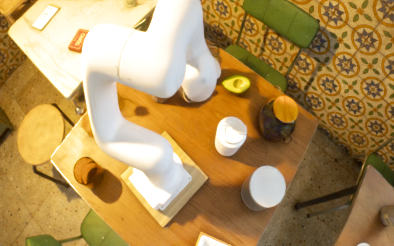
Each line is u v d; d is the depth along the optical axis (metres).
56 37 0.924
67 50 0.900
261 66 1.263
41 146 1.042
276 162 0.774
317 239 1.367
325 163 1.555
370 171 0.774
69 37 0.925
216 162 0.765
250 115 0.830
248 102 0.847
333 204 1.452
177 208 0.695
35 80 1.674
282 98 0.721
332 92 1.326
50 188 1.396
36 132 1.065
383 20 0.813
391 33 0.821
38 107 1.114
